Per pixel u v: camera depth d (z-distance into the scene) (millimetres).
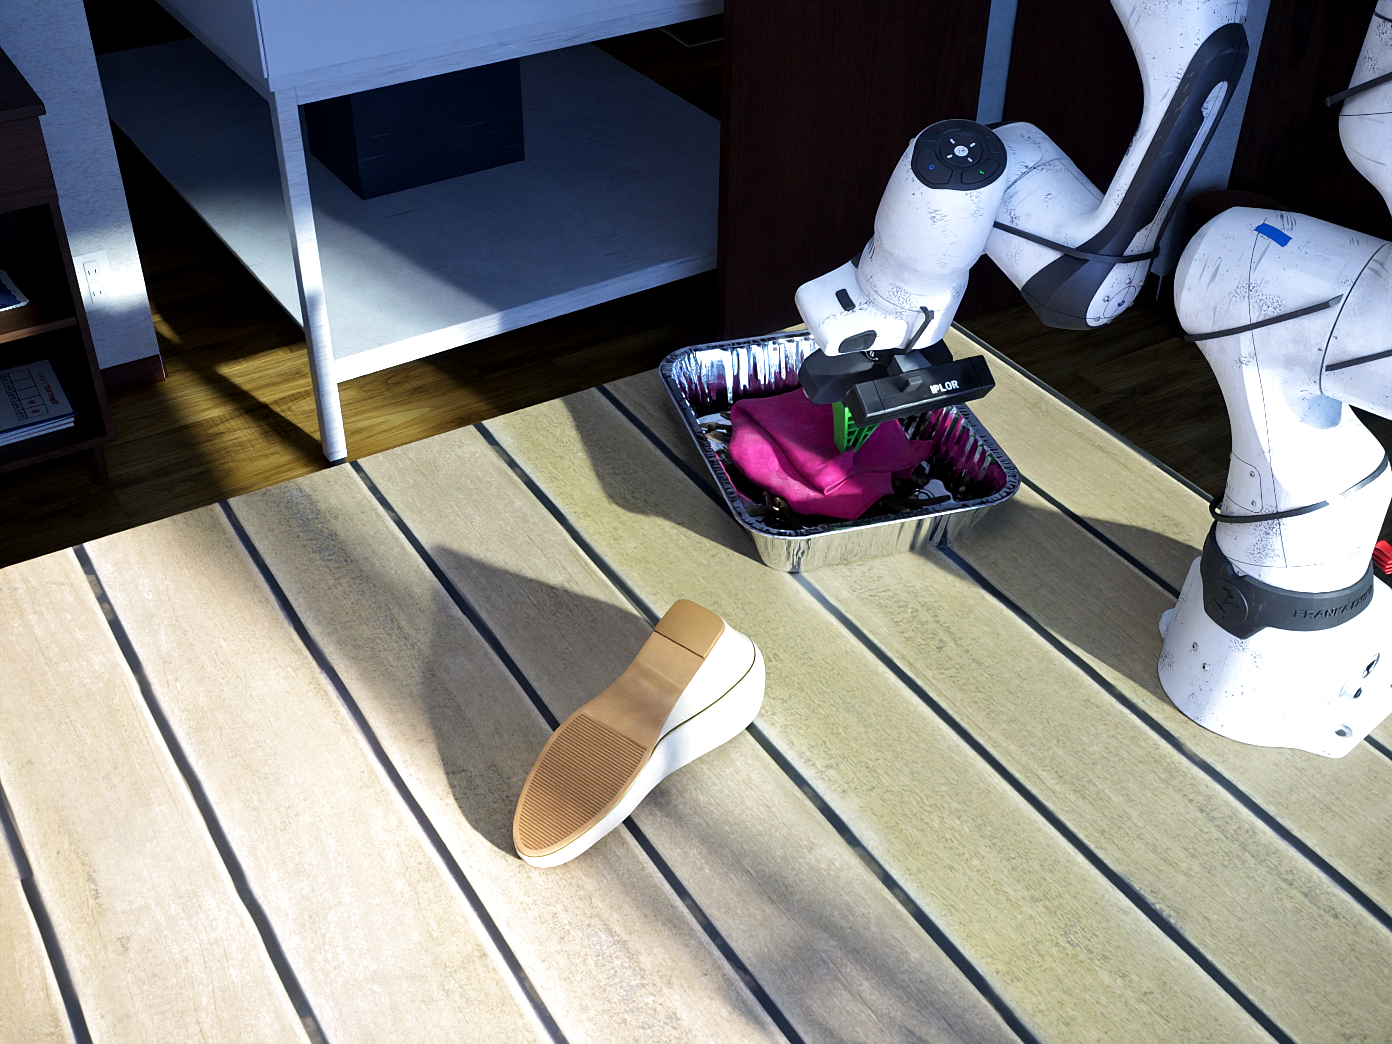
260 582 1360
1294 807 1165
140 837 1129
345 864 1112
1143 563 1395
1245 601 1165
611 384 1623
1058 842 1136
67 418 2884
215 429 3094
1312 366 1052
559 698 1249
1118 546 1415
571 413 1578
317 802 1158
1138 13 1102
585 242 3249
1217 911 1087
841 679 1271
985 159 1165
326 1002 1020
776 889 1098
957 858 1122
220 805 1155
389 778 1178
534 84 3927
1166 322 3474
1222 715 1218
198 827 1138
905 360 1312
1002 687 1265
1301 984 1040
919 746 1211
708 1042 999
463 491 1470
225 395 3193
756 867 1114
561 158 3577
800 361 1587
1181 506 1464
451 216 3337
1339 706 1230
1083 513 1454
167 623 1316
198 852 1119
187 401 3173
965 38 3025
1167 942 1066
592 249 3224
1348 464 1105
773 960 1050
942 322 1272
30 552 2778
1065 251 1187
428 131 3394
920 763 1197
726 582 1368
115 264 3056
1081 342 3400
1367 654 1214
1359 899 1097
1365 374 1028
